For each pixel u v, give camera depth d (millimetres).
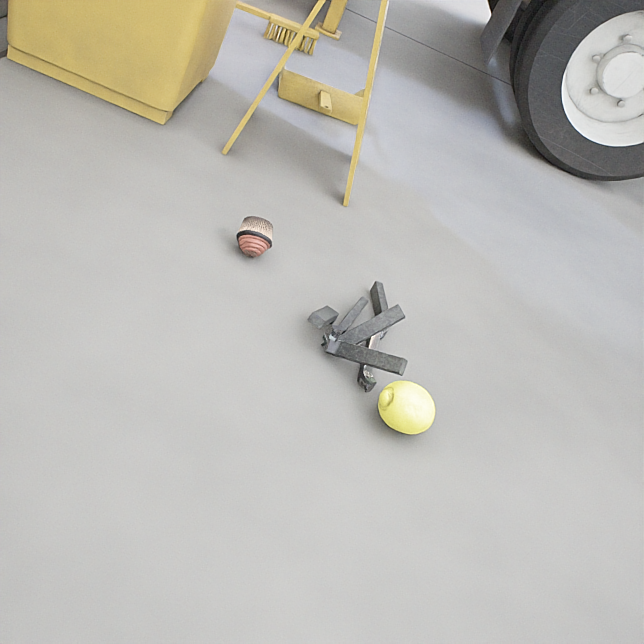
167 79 1406
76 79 1444
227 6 1550
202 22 1360
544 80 2117
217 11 1461
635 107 2252
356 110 1864
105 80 1426
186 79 1457
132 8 1330
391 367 1034
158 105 1443
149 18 1337
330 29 2440
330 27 2436
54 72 1441
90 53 1396
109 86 1433
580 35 2035
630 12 2101
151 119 1473
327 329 1130
